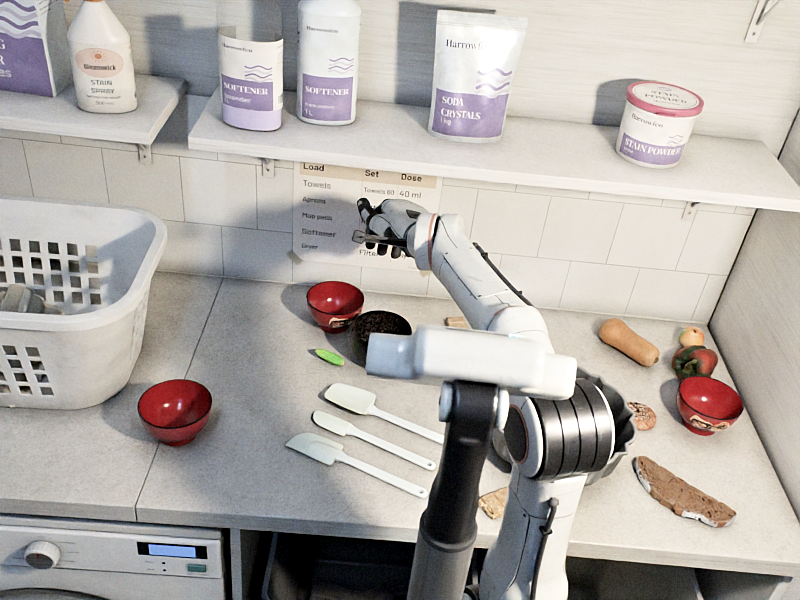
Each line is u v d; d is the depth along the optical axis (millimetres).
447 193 1612
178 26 1431
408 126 1421
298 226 1662
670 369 1648
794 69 1460
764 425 1510
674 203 1618
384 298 1741
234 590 1409
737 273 1681
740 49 1440
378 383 1516
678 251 1686
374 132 1385
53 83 1345
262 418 1410
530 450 818
